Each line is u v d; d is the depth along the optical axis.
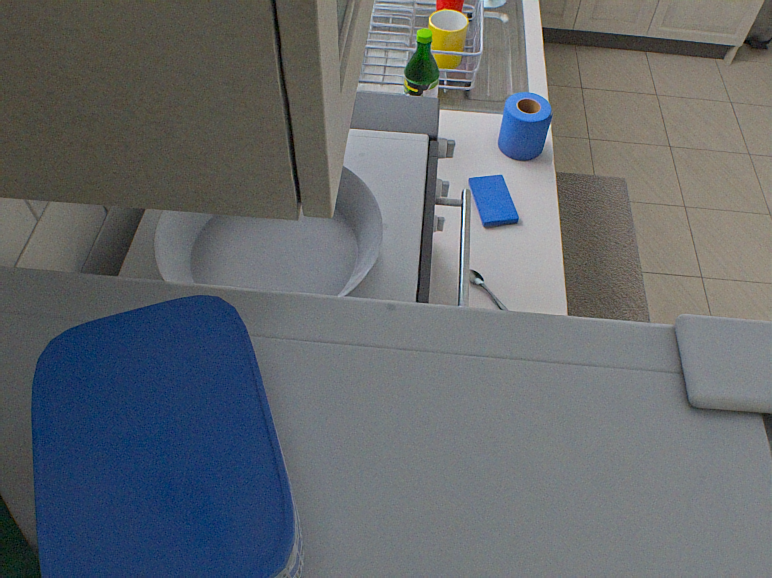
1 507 0.314
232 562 0.245
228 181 0.356
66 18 0.278
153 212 0.744
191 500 0.258
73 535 0.249
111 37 0.285
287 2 0.266
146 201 0.375
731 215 2.371
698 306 2.126
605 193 2.408
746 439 0.347
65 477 0.262
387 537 0.314
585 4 2.730
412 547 0.311
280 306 0.391
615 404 0.358
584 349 0.378
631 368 0.372
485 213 1.118
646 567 0.307
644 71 2.872
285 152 0.334
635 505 0.325
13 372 0.361
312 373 0.365
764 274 2.212
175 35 0.282
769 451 0.344
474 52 1.365
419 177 0.786
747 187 2.460
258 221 0.735
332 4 0.305
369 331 0.382
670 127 2.652
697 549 0.313
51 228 0.642
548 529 0.318
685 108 2.728
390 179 0.783
